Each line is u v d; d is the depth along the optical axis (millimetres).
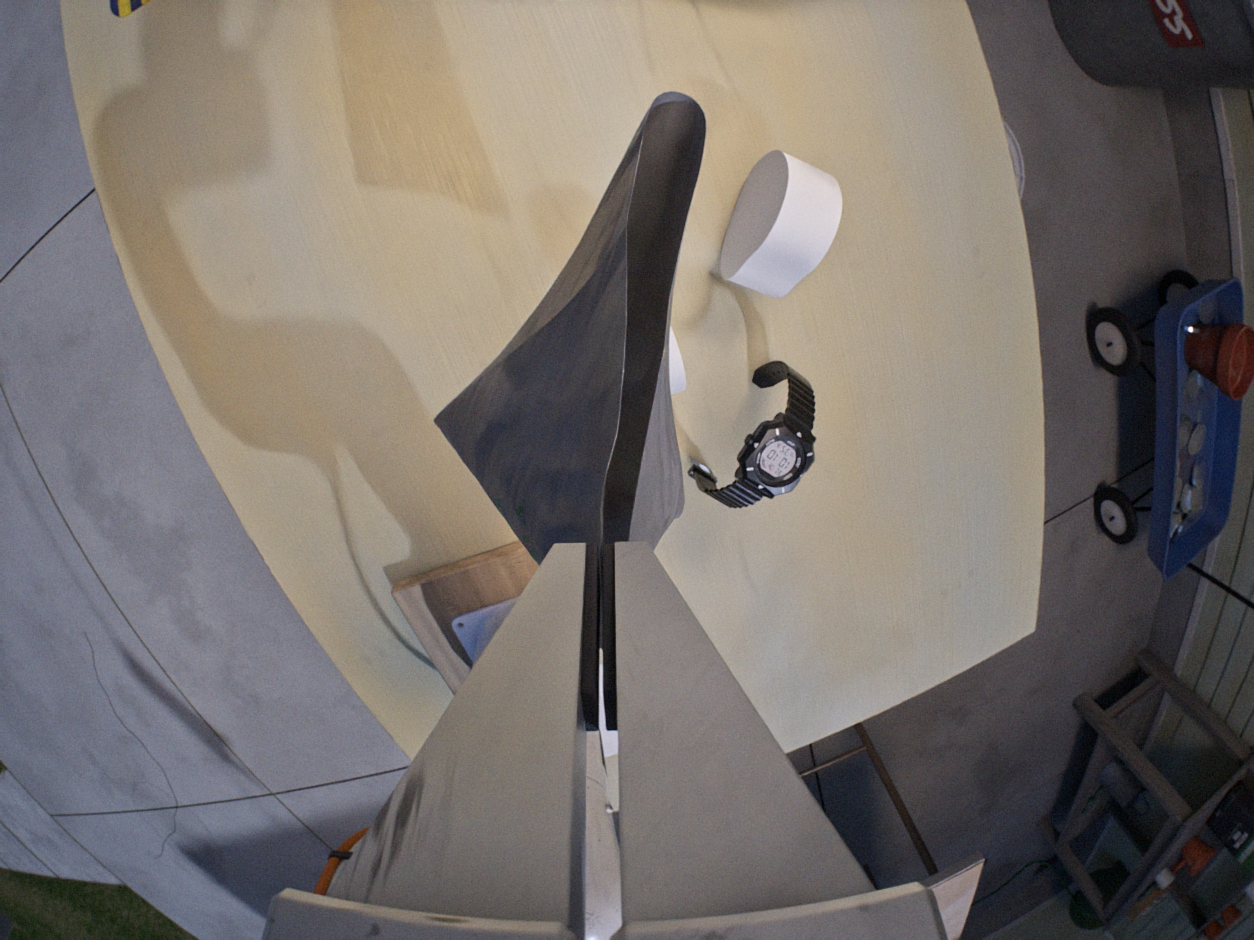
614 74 370
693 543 520
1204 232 1171
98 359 1026
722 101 386
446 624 499
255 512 455
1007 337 486
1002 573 595
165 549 1223
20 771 1474
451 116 367
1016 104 1083
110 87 296
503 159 384
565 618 85
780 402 481
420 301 414
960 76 390
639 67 370
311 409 431
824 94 390
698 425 479
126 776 1509
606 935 269
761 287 389
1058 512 1556
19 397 1003
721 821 55
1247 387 994
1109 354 1277
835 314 459
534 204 400
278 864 1744
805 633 579
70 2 245
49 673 1310
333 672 1416
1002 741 1984
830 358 472
